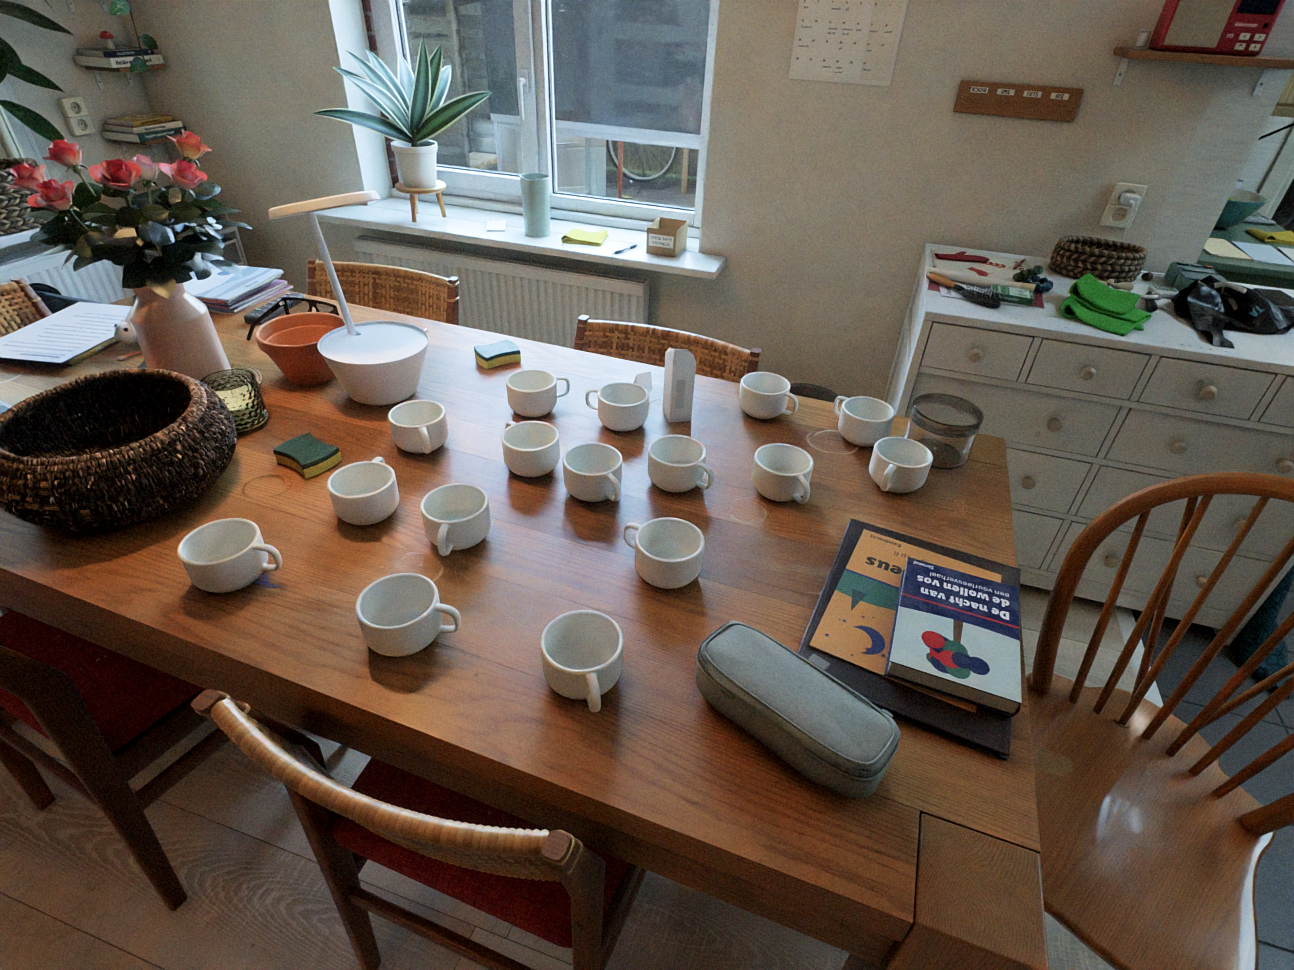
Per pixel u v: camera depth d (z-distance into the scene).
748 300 2.519
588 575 0.977
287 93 2.631
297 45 2.515
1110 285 1.920
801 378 2.623
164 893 1.260
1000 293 1.761
